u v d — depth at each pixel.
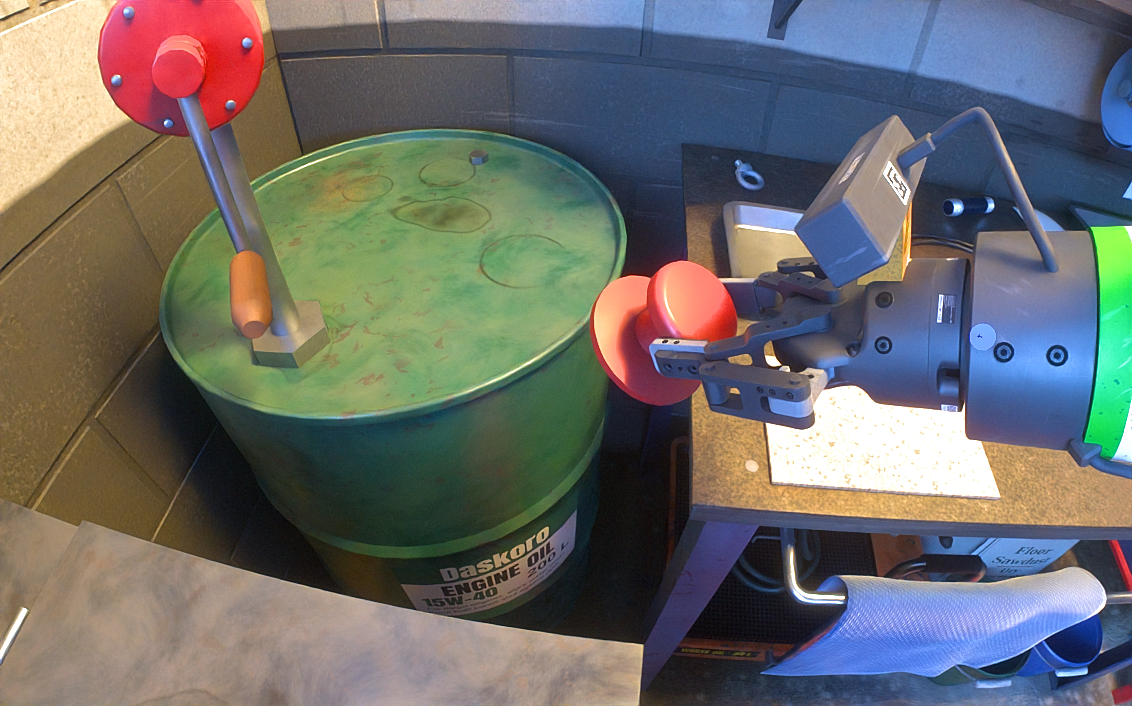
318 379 0.513
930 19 0.646
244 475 0.874
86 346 0.528
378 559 0.699
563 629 1.169
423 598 0.803
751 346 0.284
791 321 0.278
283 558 1.013
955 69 0.685
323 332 0.533
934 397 0.233
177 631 0.281
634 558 1.290
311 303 0.554
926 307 0.224
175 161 0.631
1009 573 1.080
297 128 0.903
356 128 0.892
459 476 0.579
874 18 0.661
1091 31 0.590
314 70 0.818
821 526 0.438
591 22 0.731
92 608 0.282
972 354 0.200
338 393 0.502
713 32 0.718
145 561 0.309
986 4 0.608
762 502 0.421
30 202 0.429
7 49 0.365
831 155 0.825
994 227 0.735
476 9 0.732
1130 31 0.574
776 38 0.705
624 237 0.654
